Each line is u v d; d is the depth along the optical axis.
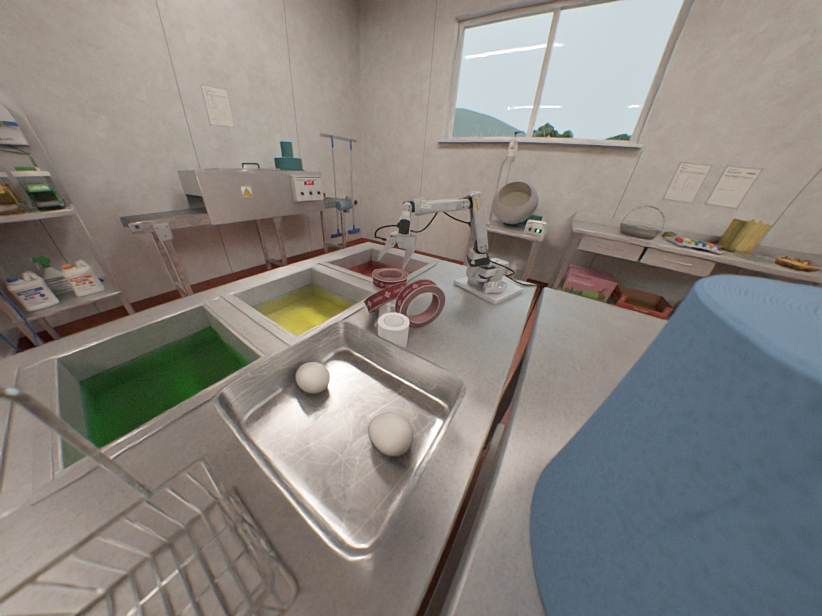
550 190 2.354
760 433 0.064
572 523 0.143
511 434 0.280
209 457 0.237
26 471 0.199
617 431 0.132
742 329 0.077
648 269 2.125
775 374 0.063
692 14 1.350
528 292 0.653
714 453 0.076
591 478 0.140
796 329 0.076
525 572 0.170
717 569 0.068
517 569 0.172
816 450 0.053
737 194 1.570
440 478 0.234
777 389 0.062
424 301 0.574
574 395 0.335
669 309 1.771
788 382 0.060
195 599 0.145
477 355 0.408
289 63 2.254
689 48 1.421
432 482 0.231
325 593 0.157
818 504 0.052
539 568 0.164
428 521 0.202
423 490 0.224
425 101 2.675
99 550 0.160
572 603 0.126
